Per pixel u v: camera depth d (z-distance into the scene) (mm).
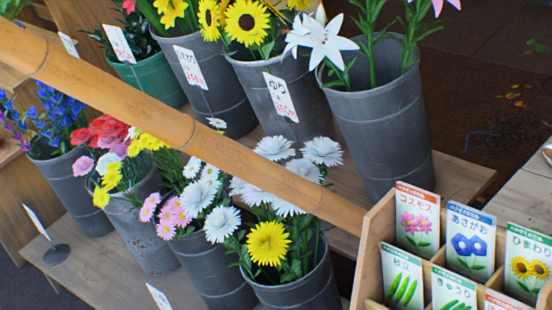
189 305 2263
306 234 1850
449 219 1323
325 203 1454
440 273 1318
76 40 2647
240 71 2047
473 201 1984
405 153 1898
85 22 2742
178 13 2137
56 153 2368
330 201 1464
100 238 2585
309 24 1681
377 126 1839
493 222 1264
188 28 2393
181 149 1230
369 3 1739
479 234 1288
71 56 1069
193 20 2321
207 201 1749
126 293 2368
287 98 1836
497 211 1664
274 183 1359
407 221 1391
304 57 2023
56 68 1046
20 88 2550
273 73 2010
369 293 1427
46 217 2836
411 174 1939
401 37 1904
